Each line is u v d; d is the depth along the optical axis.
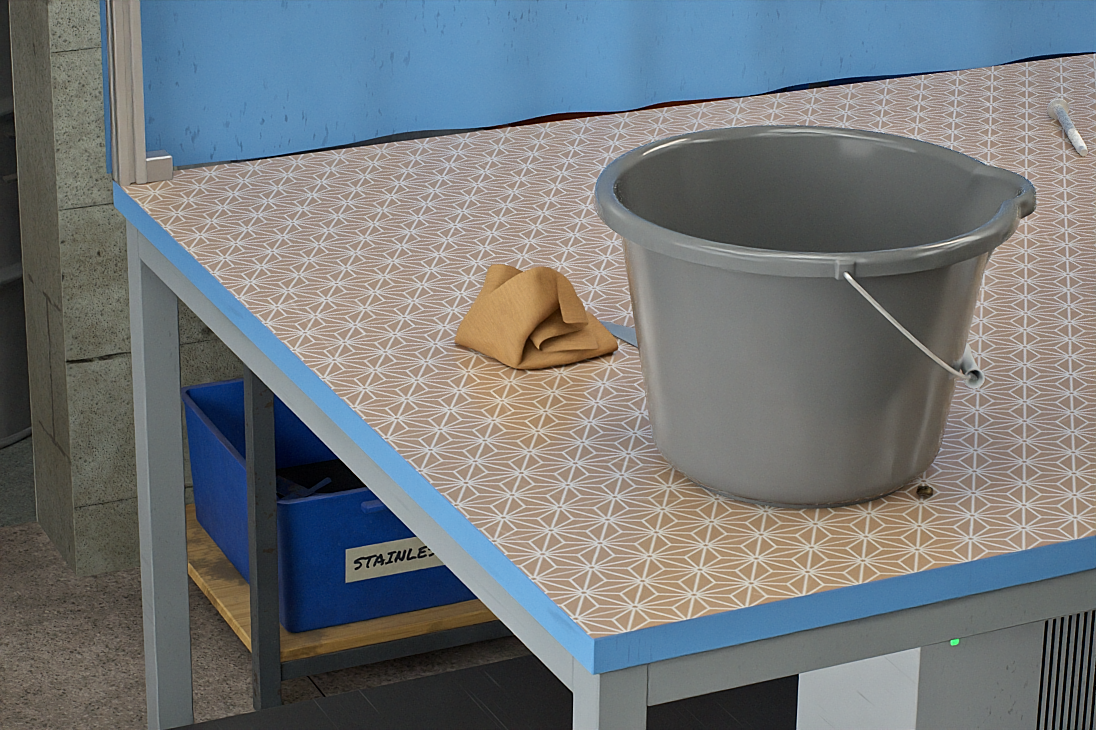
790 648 2.329
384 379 2.705
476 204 3.163
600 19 3.439
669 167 2.569
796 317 2.343
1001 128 3.437
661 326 2.420
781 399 2.384
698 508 2.451
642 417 2.629
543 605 2.309
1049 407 2.660
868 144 2.595
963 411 2.649
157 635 3.386
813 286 2.328
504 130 3.408
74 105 4.084
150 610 3.383
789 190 2.617
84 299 4.188
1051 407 2.660
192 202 3.161
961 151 3.354
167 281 3.133
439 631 4.027
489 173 3.261
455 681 3.547
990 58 3.673
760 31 3.526
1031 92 3.574
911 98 3.544
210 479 4.181
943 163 2.550
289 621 3.965
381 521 3.958
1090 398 2.681
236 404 4.276
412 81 3.380
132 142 3.202
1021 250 3.048
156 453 3.307
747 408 2.397
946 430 2.609
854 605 2.329
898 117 3.472
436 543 2.528
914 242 2.582
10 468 4.690
